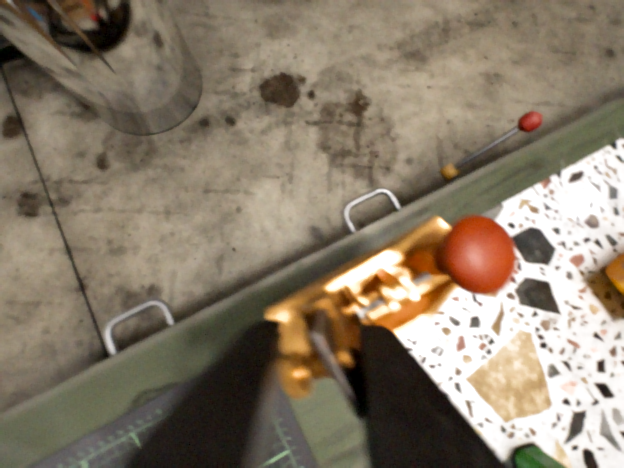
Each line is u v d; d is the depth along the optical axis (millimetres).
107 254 857
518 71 1065
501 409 316
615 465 311
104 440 289
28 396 774
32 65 964
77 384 300
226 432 83
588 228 364
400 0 1099
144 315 829
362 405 112
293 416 303
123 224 877
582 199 371
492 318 335
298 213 913
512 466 306
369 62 1037
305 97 996
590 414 320
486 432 311
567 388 324
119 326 820
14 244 848
